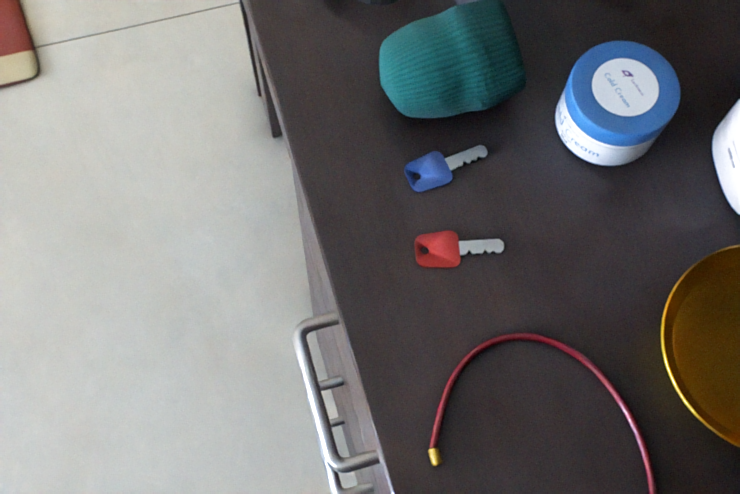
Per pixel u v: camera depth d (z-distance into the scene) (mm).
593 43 595
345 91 581
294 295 1326
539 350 527
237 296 1325
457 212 555
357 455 596
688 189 562
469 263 544
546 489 501
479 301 536
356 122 574
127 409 1269
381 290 538
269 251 1348
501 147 570
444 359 524
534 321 533
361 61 588
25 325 1306
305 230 771
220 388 1280
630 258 546
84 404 1270
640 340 530
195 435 1258
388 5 602
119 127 1411
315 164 564
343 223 551
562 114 555
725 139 546
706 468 507
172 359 1293
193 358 1294
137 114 1419
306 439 1258
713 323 531
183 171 1389
